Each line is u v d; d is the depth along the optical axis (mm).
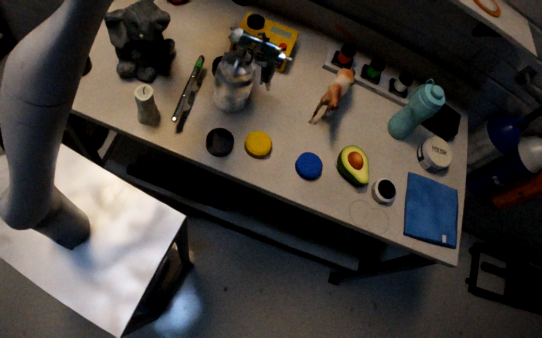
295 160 881
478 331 1774
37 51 264
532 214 1555
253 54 715
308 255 1730
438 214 909
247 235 1699
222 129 838
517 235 1814
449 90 1082
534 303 1834
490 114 1115
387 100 1028
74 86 328
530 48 670
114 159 1381
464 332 1754
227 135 835
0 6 1438
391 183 886
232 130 873
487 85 1010
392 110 1018
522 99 985
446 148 945
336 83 850
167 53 872
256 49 696
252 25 913
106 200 752
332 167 898
